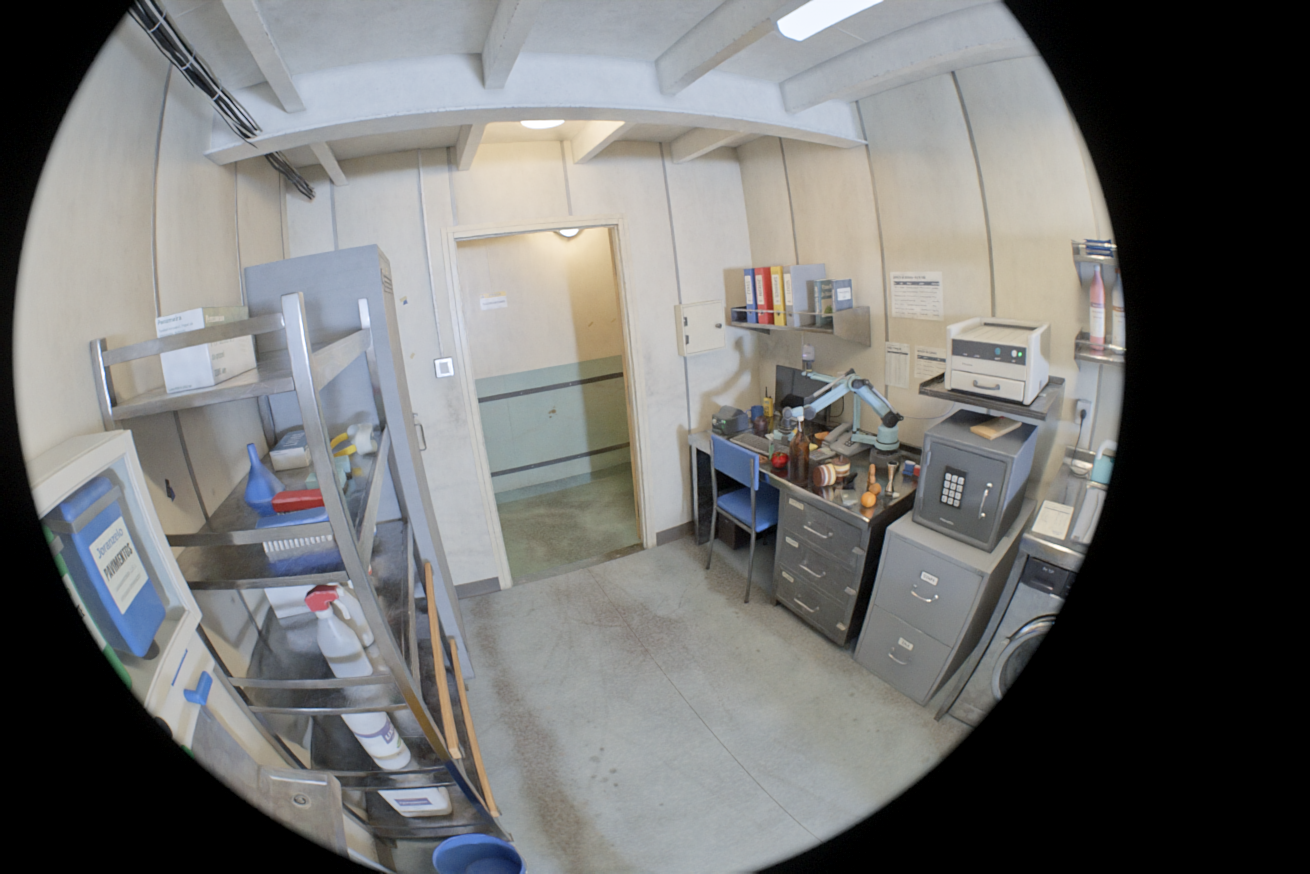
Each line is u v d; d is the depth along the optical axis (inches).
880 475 65.10
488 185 87.61
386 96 46.16
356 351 42.63
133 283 24.95
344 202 79.27
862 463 71.12
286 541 27.89
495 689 65.36
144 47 19.26
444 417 89.56
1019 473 36.42
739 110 60.76
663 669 66.57
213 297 41.95
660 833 32.32
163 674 11.13
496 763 48.29
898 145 61.34
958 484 43.25
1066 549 20.96
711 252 104.63
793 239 93.31
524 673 69.35
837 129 67.77
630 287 98.72
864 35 42.07
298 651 32.04
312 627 36.09
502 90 50.28
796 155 86.33
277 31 31.93
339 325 57.31
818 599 64.64
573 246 142.46
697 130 87.42
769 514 81.88
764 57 53.59
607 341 149.07
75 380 16.16
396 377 61.91
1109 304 25.81
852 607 56.62
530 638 79.26
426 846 29.53
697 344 102.14
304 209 76.87
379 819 30.51
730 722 51.22
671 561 100.49
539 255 139.46
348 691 27.91
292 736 28.67
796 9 30.53
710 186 103.04
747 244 107.77
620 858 28.46
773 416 105.09
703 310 101.77
